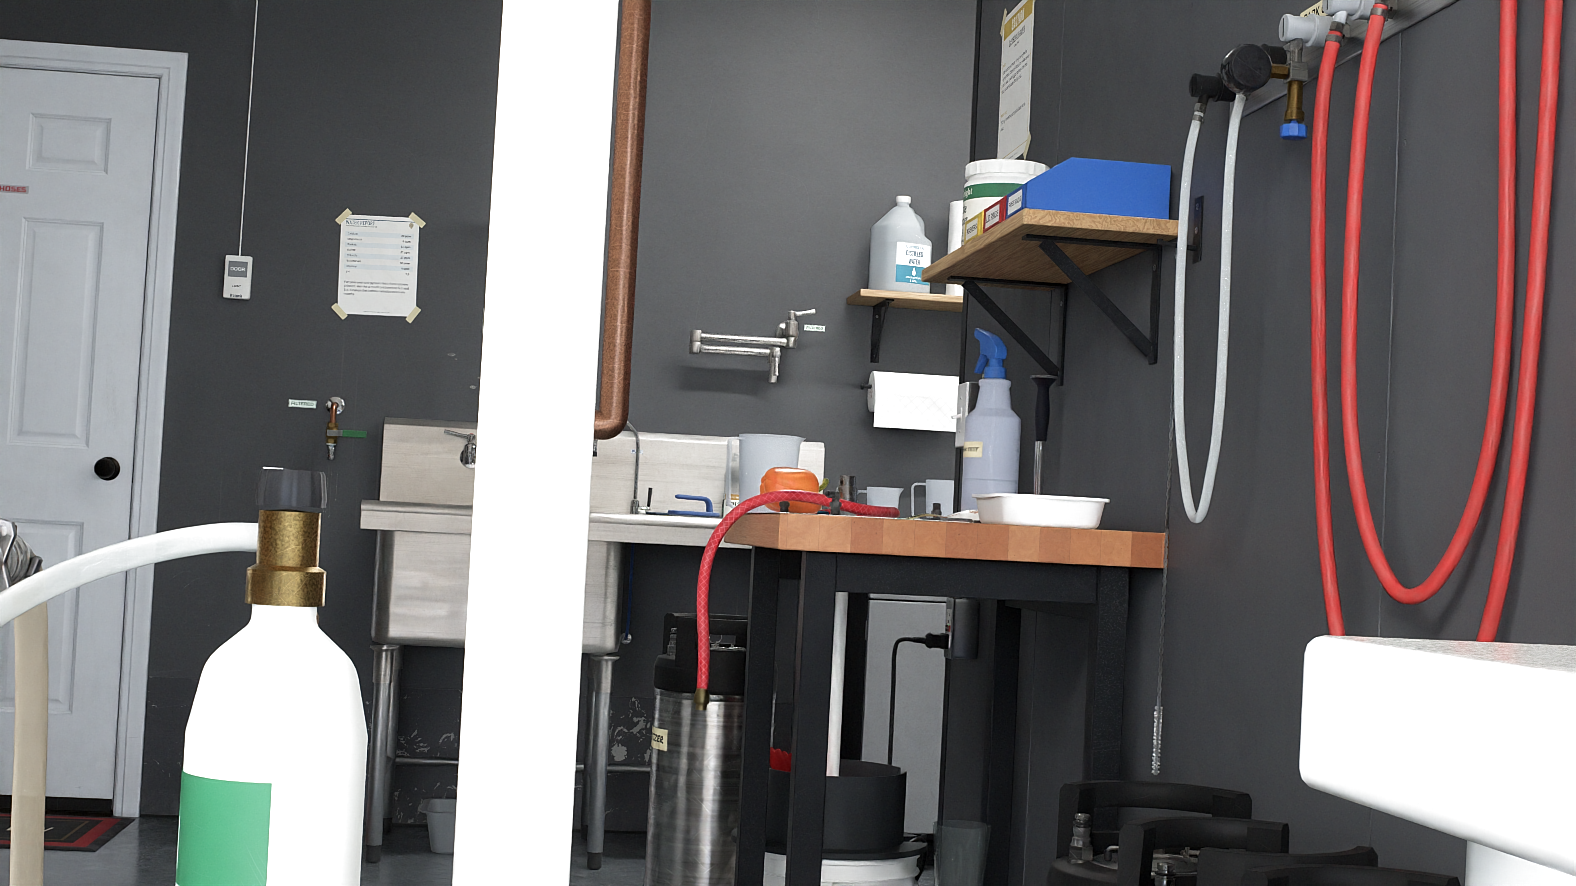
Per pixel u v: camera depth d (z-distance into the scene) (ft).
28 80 17.355
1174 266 8.158
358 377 17.688
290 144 17.667
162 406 17.379
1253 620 7.067
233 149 17.594
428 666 17.695
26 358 17.288
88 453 17.330
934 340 18.455
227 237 17.562
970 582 8.029
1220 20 7.758
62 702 17.251
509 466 3.270
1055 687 9.567
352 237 17.714
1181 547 7.878
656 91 18.156
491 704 3.253
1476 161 5.569
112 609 17.317
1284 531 6.829
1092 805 6.515
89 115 17.422
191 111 17.551
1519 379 5.087
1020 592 8.058
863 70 18.441
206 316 17.514
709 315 18.160
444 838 16.252
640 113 3.399
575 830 17.816
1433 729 1.327
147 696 17.325
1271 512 6.957
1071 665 9.318
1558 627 4.988
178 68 17.491
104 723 17.275
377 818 15.655
